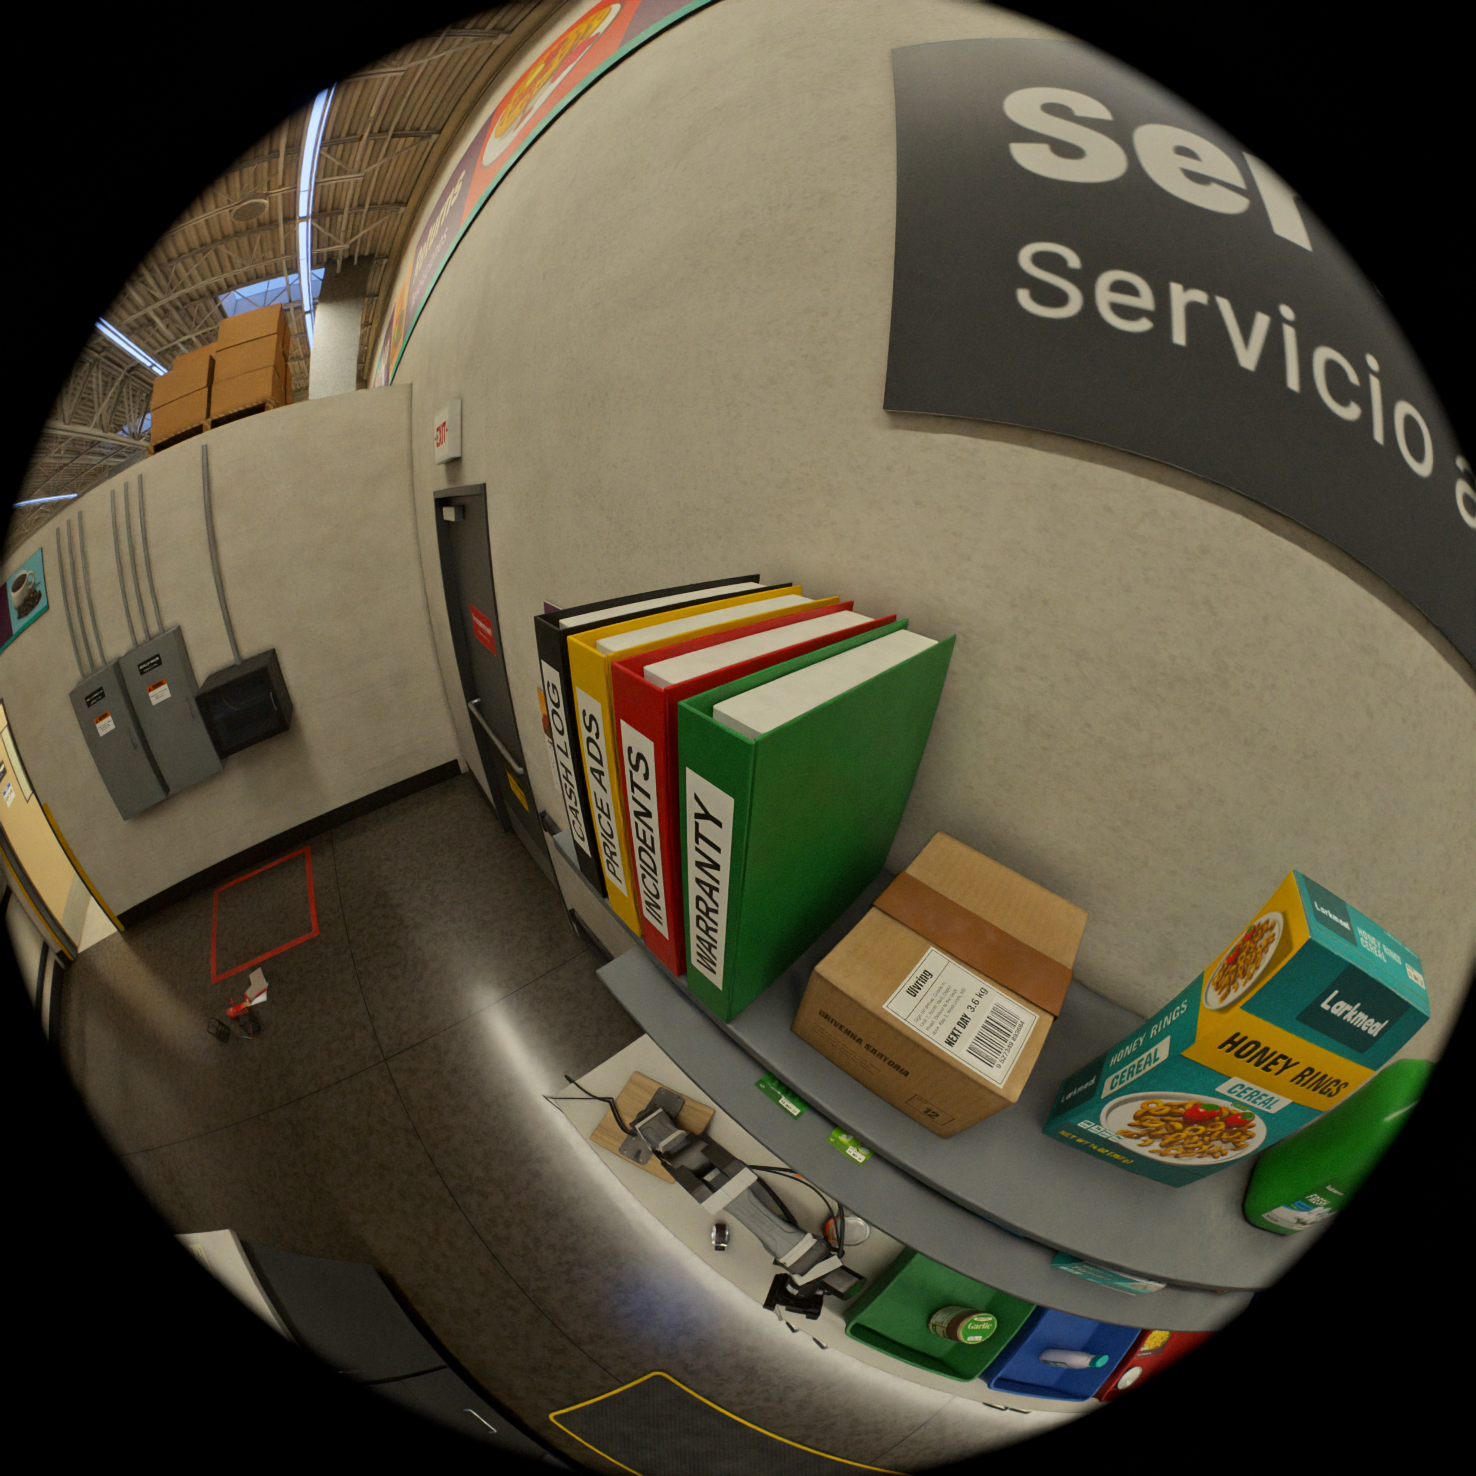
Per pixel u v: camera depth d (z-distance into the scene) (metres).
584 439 0.672
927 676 0.341
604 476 0.665
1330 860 0.151
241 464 1.176
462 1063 1.432
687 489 0.546
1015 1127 0.245
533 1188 1.032
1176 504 0.206
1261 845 0.209
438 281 1.134
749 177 0.275
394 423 1.819
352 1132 0.932
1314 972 0.080
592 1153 1.226
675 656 0.291
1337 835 0.146
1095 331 0.184
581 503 0.741
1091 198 0.108
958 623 0.372
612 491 0.663
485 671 1.896
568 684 0.327
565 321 0.600
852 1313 0.344
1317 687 0.154
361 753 2.502
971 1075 0.208
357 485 1.836
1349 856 0.134
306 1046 1.170
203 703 1.293
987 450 0.295
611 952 1.742
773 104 0.183
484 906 2.218
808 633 0.347
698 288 0.402
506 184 0.565
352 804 2.540
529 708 1.334
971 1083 0.209
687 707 0.218
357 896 2.047
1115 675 0.286
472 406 1.044
